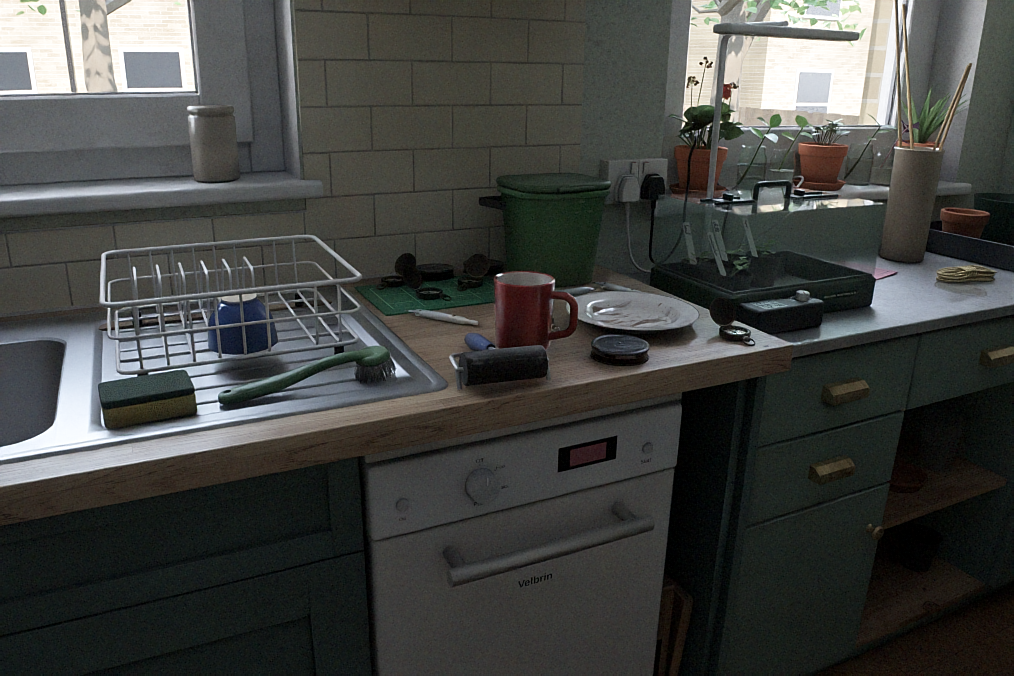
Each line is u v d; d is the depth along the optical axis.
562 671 1.125
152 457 0.748
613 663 1.169
